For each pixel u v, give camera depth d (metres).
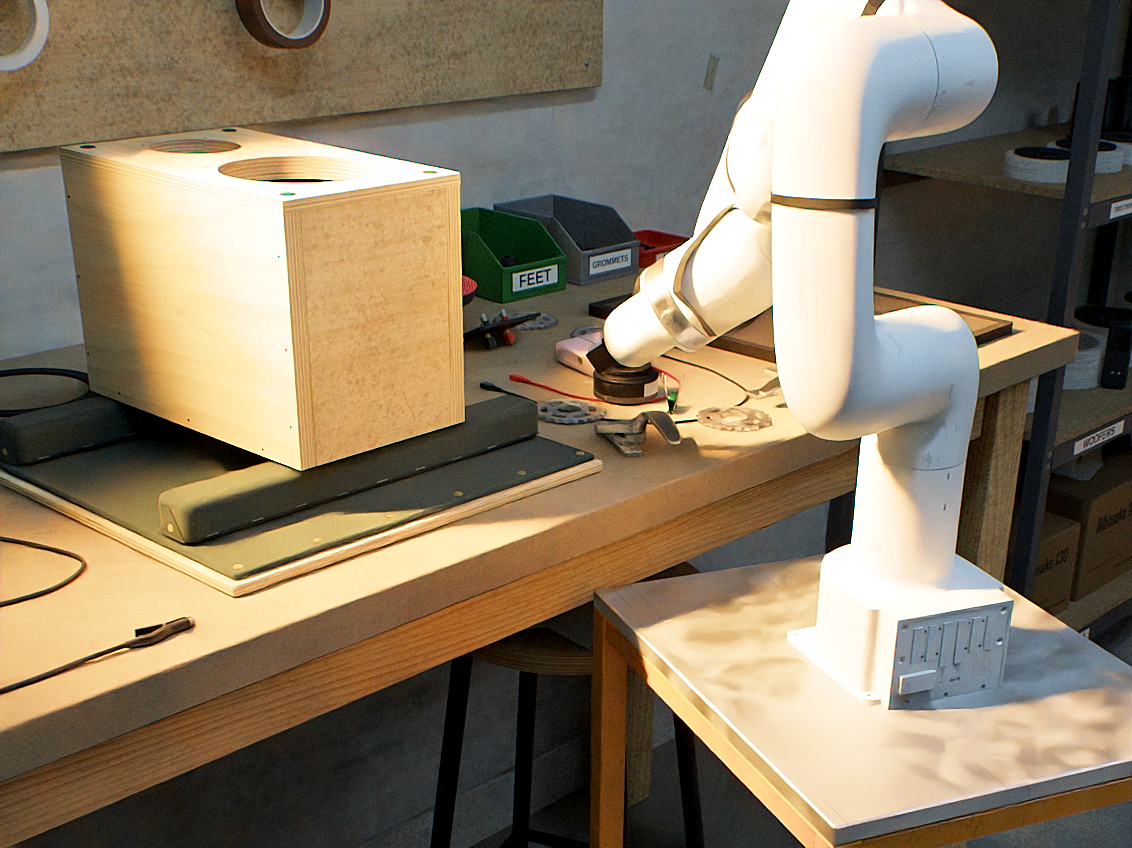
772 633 1.352
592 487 1.376
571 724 2.549
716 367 1.704
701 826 1.985
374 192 1.205
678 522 1.507
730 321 1.315
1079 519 2.933
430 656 1.314
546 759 2.510
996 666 1.268
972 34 1.105
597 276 2.008
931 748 1.187
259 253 1.181
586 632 1.630
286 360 1.201
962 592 1.254
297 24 1.757
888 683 1.231
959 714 1.236
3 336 1.640
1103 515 2.963
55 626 1.104
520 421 1.407
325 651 1.154
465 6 1.919
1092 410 2.746
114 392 1.368
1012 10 2.845
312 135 1.840
